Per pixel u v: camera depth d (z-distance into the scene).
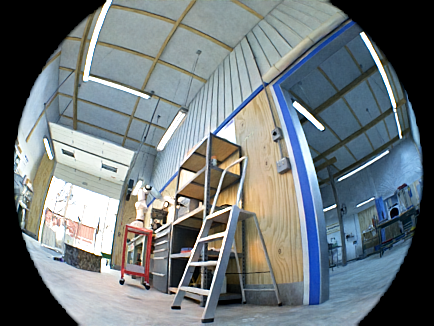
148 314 0.789
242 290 1.445
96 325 0.375
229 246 1.123
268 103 2.065
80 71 3.816
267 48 2.501
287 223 1.436
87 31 2.661
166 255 2.192
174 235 2.326
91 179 5.692
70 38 2.627
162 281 2.091
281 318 0.761
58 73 3.531
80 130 6.144
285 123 1.765
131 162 5.155
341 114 5.369
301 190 1.399
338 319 0.469
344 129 5.986
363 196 7.665
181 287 1.143
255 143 2.136
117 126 6.210
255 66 2.629
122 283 1.837
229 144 2.325
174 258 2.140
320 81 4.404
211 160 2.173
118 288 1.481
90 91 4.620
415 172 4.778
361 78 3.755
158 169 6.350
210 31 3.442
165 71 4.439
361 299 0.606
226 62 3.952
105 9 1.459
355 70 3.696
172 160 5.081
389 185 6.286
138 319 0.644
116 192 6.161
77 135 3.996
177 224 2.372
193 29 3.347
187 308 1.150
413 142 4.966
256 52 2.790
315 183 1.398
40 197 4.186
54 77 3.351
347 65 3.649
